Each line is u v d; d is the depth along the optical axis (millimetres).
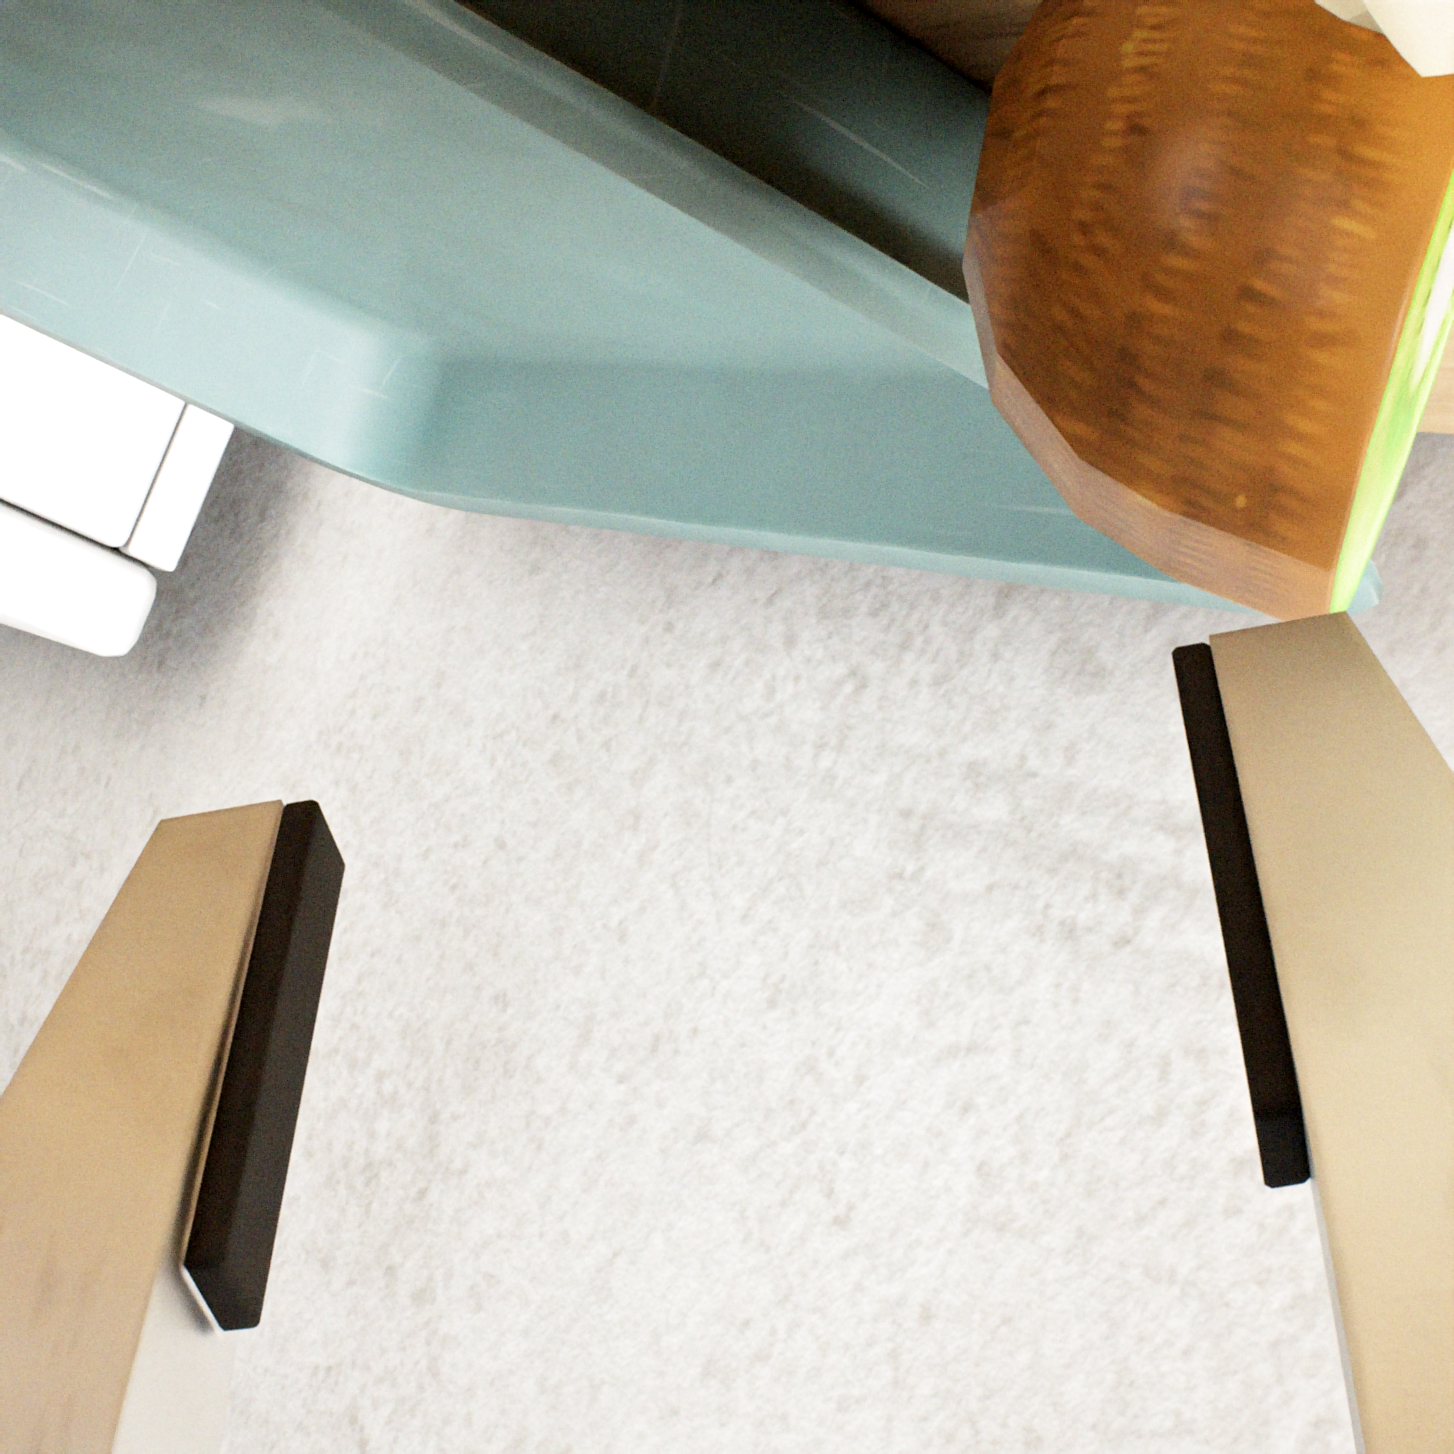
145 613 565
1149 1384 299
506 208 364
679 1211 380
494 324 441
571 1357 386
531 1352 394
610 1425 373
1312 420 160
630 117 220
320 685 533
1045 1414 309
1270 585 174
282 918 133
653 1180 387
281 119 362
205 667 580
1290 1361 284
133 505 560
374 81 327
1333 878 114
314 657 540
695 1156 382
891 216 247
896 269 235
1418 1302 94
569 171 334
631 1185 391
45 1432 106
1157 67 163
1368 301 156
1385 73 157
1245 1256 295
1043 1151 327
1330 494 163
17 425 545
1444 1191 98
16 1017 592
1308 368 159
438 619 504
